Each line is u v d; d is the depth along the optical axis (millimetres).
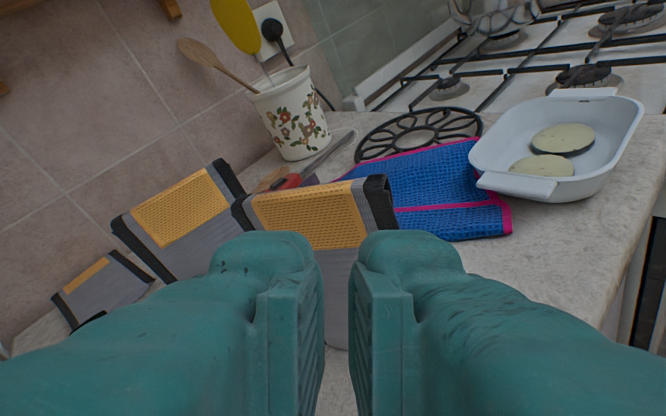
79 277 523
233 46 637
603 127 376
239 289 76
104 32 508
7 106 456
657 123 362
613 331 561
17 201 481
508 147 412
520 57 752
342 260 210
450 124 524
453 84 711
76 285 504
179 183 281
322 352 95
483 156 387
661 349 789
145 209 274
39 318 524
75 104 502
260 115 588
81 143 516
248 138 693
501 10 752
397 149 496
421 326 63
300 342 64
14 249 489
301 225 207
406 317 64
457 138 485
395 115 626
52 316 504
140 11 532
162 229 284
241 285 79
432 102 734
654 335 577
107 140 537
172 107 589
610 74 558
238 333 60
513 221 328
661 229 474
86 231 542
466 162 415
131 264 504
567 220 307
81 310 445
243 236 92
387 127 598
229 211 305
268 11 643
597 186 301
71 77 493
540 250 292
